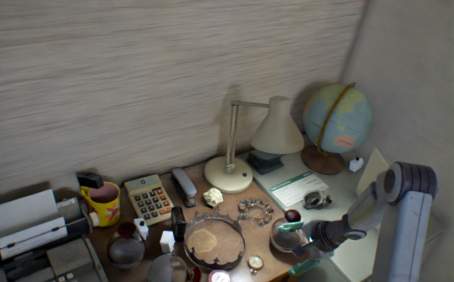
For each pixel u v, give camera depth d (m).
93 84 1.057
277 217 1.294
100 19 0.969
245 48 1.284
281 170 1.512
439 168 1.412
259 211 1.303
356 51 1.587
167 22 1.075
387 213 0.652
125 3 0.981
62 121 1.069
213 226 1.227
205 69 1.241
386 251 0.634
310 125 1.427
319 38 1.457
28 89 0.969
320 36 1.454
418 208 0.608
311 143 1.677
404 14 1.386
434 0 1.291
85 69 1.021
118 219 1.189
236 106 1.416
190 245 1.160
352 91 1.399
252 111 1.481
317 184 1.475
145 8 1.017
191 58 1.187
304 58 1.474
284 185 1.446
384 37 1.470
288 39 1.370
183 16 1.092
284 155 1.587
